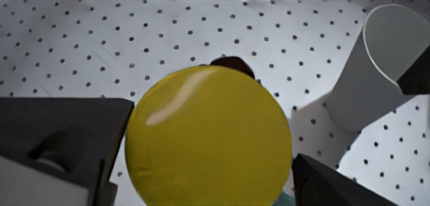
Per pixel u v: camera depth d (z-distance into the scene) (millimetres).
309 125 408
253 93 87
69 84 419
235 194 87
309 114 413
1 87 416
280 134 87
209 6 460
